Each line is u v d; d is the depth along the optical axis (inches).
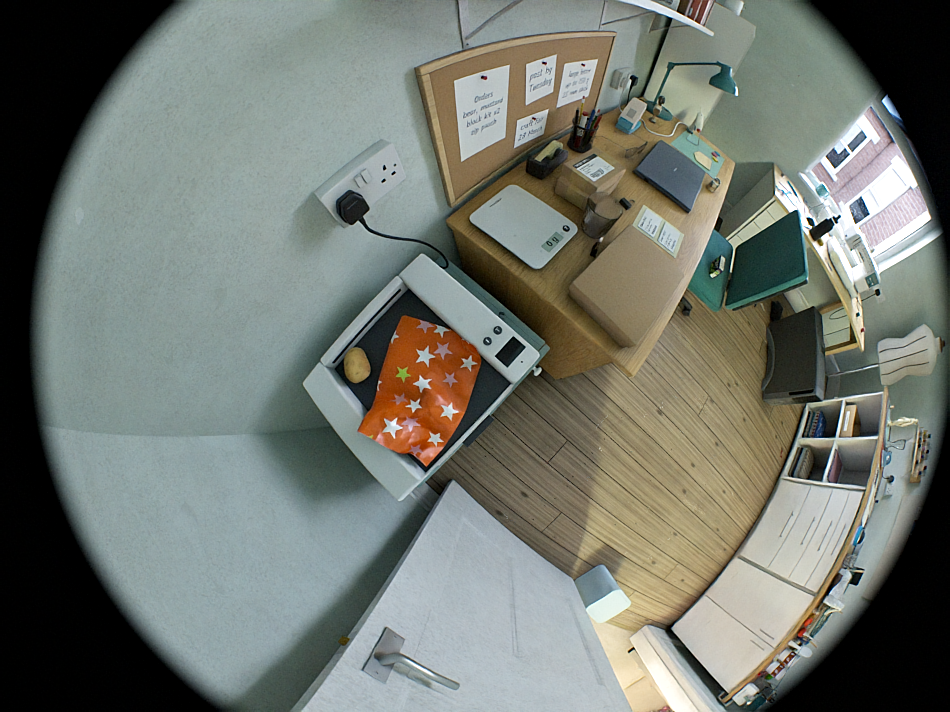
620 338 19.32
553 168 24.77
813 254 34.45
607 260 19.72
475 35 9.72
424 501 38.64
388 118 11.98
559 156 23.82
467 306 19.61
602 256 19.81
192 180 5.05
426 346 19.99
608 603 28.60
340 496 24.89
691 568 35.91
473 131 17.52
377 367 20.30
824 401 33.68
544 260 21.77
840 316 32.13
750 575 23.80
